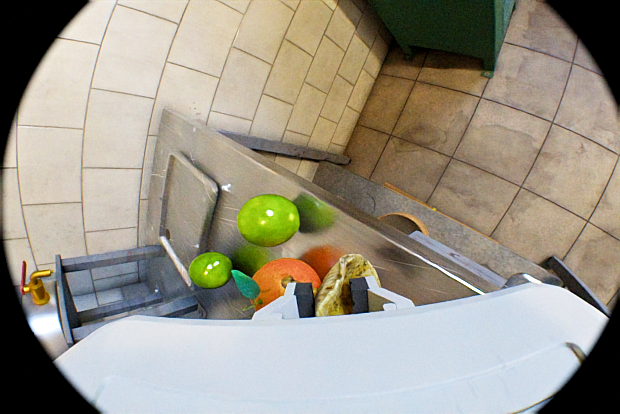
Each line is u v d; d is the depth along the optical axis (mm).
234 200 305
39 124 298
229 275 290
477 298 79
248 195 285
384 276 184
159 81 453
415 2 539
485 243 670
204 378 53
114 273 591
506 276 629
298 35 641
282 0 533
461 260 302
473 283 149
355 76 943
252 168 278
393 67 1003
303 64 722
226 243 324
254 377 55
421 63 923
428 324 70
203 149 354
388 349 61
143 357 59
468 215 865
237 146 320
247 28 523
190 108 545
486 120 795
